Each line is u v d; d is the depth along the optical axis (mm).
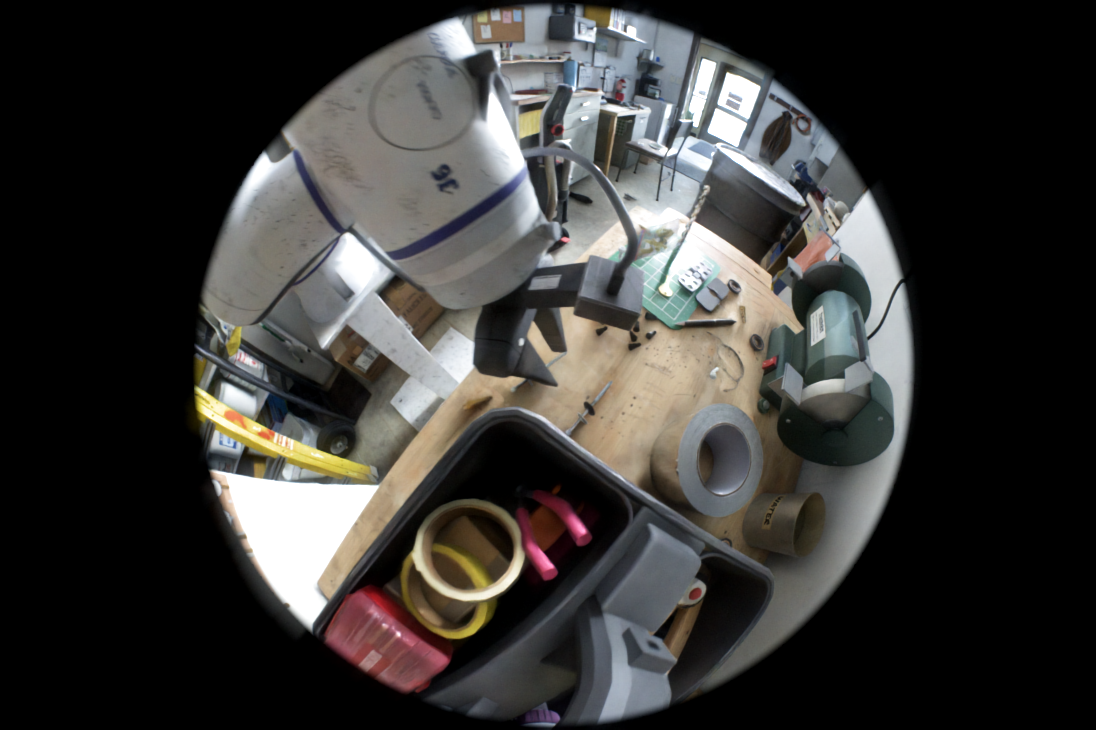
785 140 1214
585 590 127
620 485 158
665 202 1895
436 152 65
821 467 223
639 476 280
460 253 108
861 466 140
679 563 116
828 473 201
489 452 208
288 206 80
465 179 81
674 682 85
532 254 134
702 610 156
